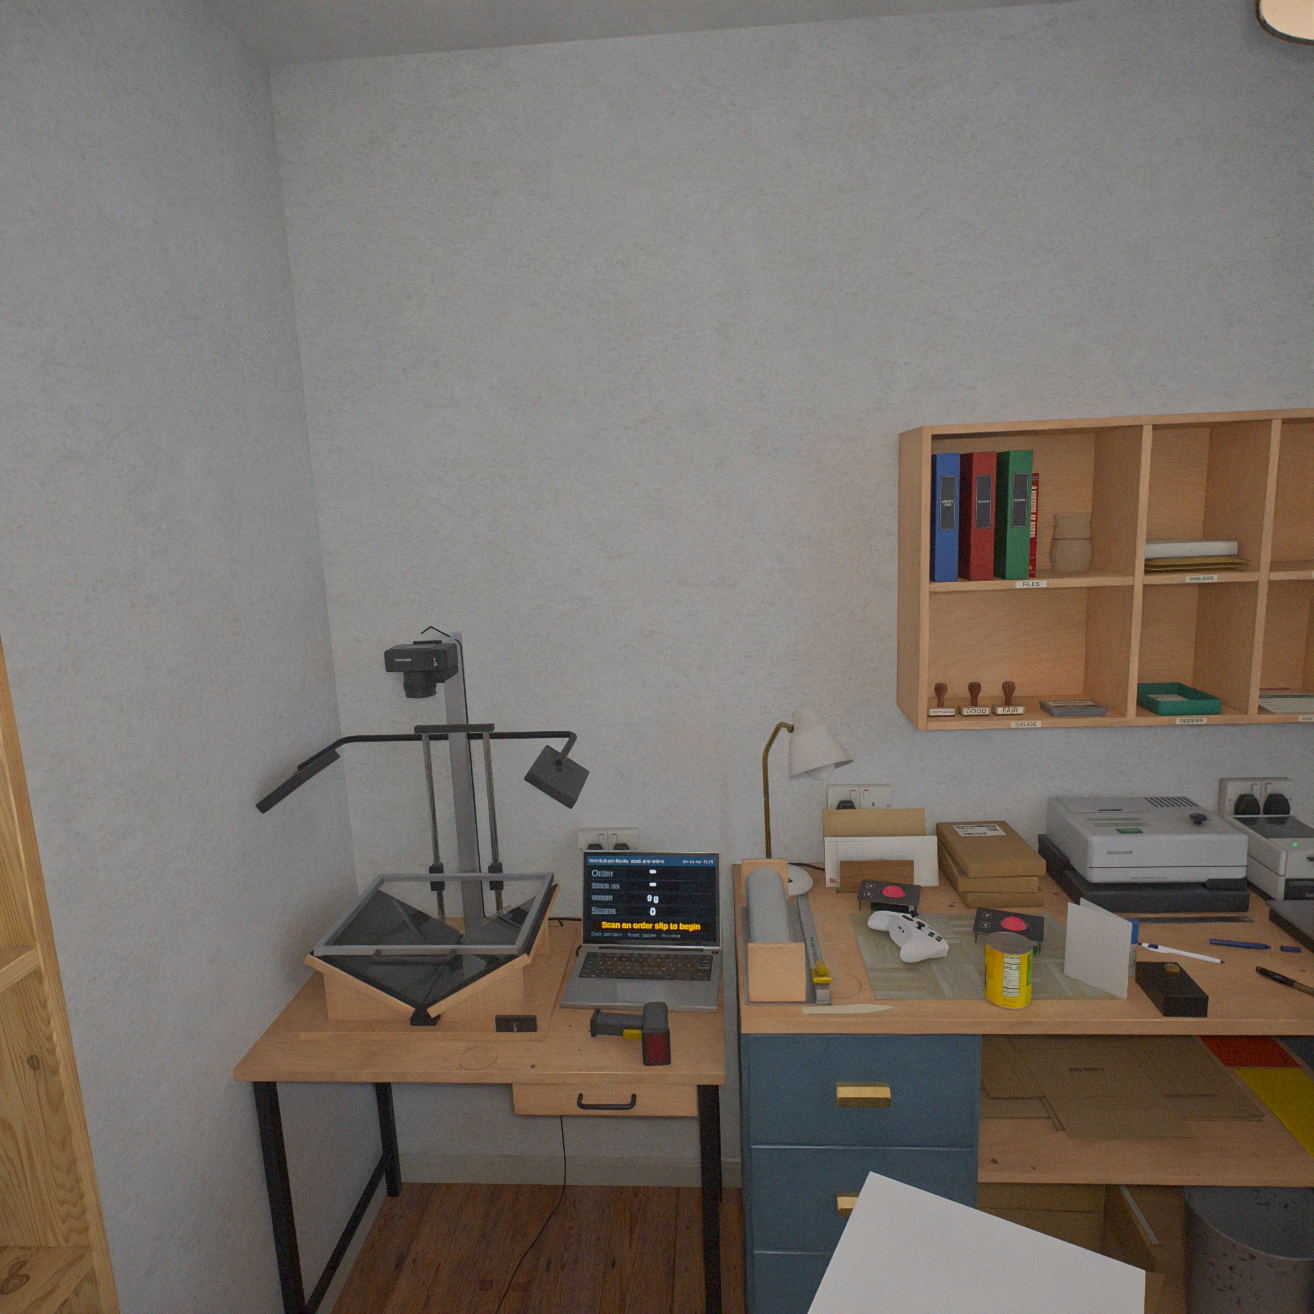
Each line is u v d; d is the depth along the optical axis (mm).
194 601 1545
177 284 1522
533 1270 2044
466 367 1949
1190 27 1738
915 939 1613
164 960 1435
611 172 1857
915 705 1824
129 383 1389
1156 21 1740
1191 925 1727
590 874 2002
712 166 1842
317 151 1888
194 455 1558
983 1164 1558
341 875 2106
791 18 1763
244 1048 1665
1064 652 1968
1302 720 1749
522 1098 1626
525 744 2099
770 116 1817
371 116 1868
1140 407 1872
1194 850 1758
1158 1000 1452
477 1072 1589
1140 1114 1642
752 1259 1601
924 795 2057
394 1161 2259
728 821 2101
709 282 1884
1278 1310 1617
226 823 1625
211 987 1564
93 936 1276
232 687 1658
